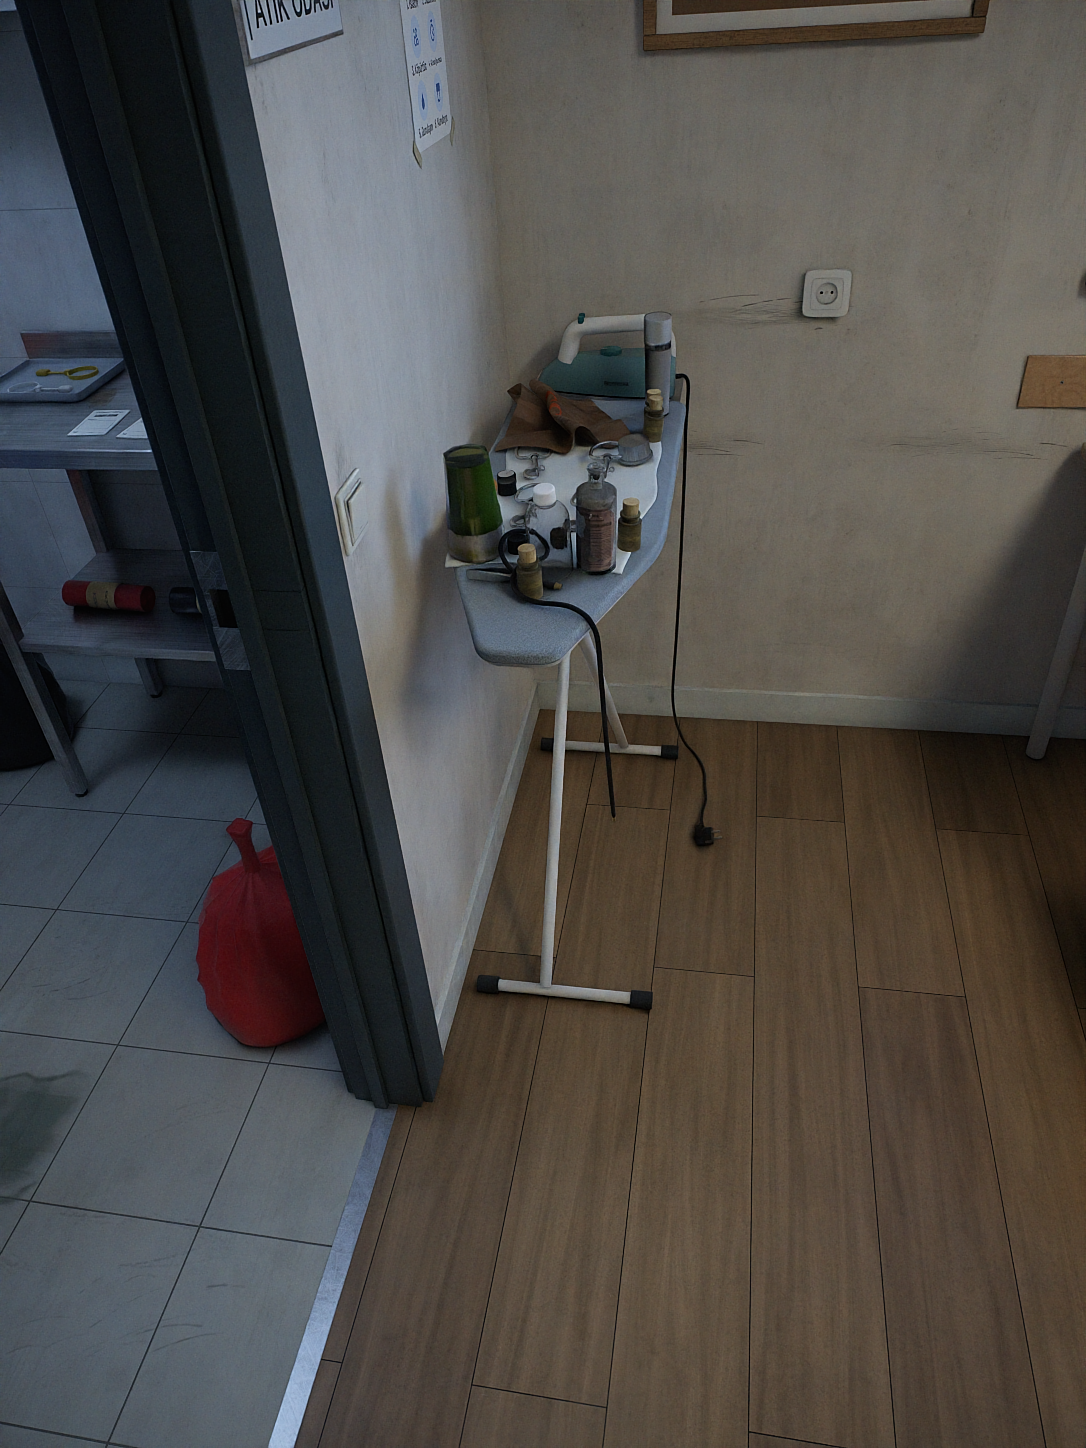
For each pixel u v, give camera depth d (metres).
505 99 1.852
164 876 2.284
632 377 1.965
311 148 1.129
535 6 1.759
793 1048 1.849
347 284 1.253
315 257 1.155
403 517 1.517
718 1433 1.394
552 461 1.761
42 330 2.276
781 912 2.096
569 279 2.023
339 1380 1.473
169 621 2.271
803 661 2.468
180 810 2.453
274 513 1.111
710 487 2.238
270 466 1.077
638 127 1.844
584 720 2.628
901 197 1.841
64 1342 1.535
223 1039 1.938
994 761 2.412
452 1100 1.809
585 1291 1.547
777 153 1.832
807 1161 1.683
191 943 2.127
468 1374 1.469
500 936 2.092
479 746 2.081
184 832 2.392
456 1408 1.436
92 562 2.509
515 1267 1.580
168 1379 1.487
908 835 2.243
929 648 2.389
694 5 1.713
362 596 1.365
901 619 2.356
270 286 1.010
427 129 1.522
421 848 1.709
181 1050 1.925
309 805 1.381
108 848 2.365
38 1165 1.761
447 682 1.811
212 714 2.746
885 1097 1.763
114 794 2.513
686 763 2.474
